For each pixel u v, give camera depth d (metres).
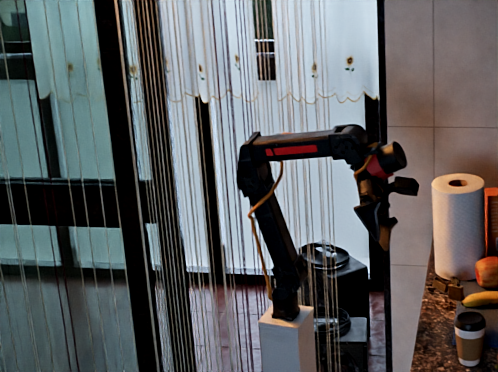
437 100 2.923
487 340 2.528
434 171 3.001
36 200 3.410
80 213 3.395
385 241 2.489
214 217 4.722
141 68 3.213
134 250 3.405
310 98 4.265
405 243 3.100
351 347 3.766
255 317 4.536
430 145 2.975
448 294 2.735
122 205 3.353
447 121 2.939
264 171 2.616
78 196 3.374
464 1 2.809
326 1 4.189
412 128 2.967
